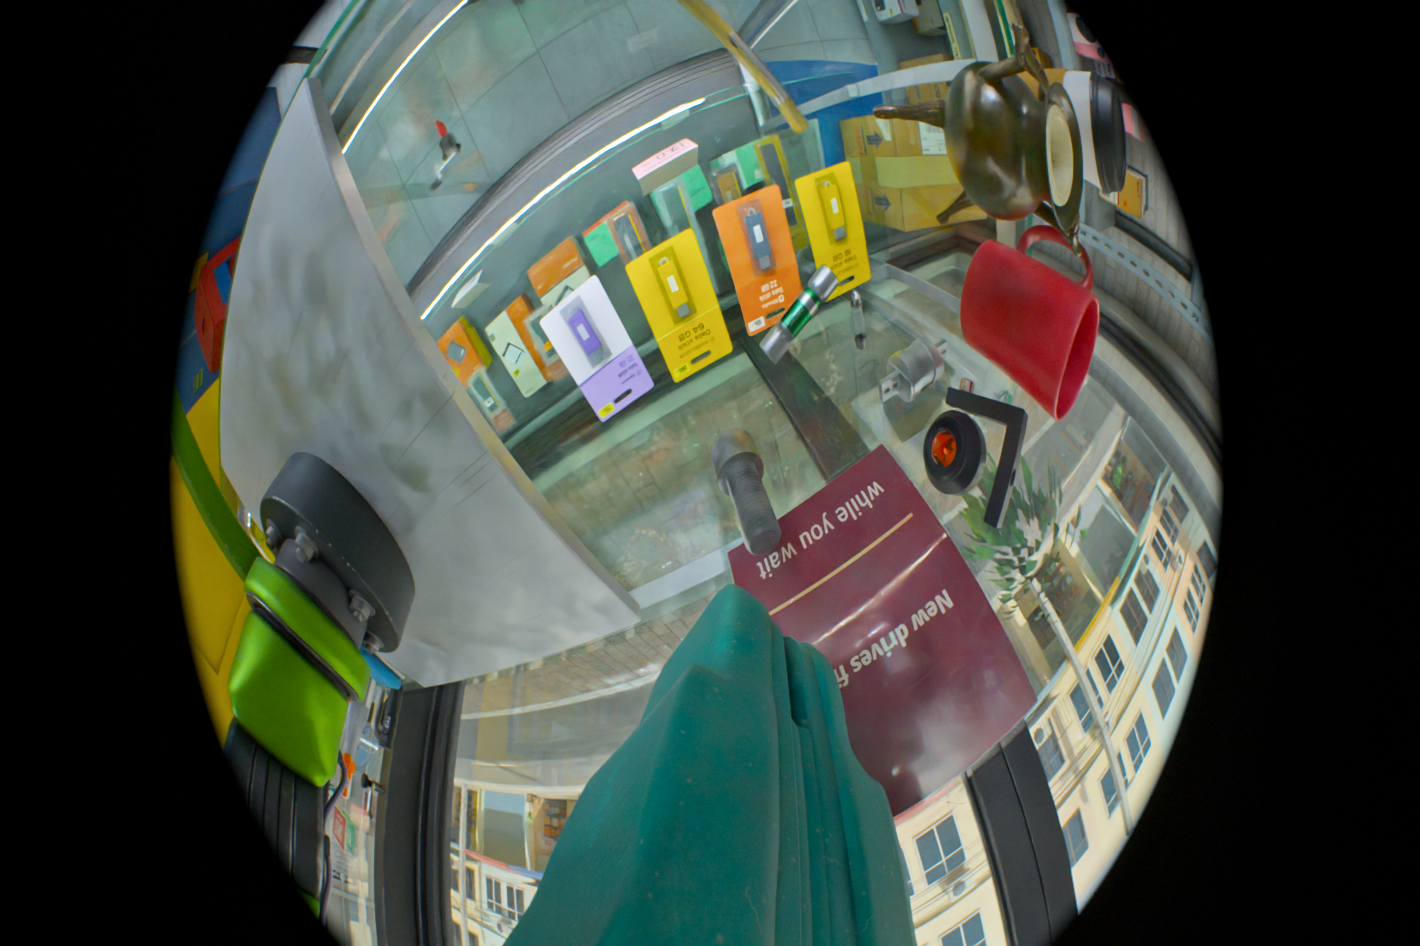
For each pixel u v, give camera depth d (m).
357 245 0.077
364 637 0.152
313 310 0.078
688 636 0.053
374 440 0.130
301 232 0.053
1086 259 0.077
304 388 0.094
